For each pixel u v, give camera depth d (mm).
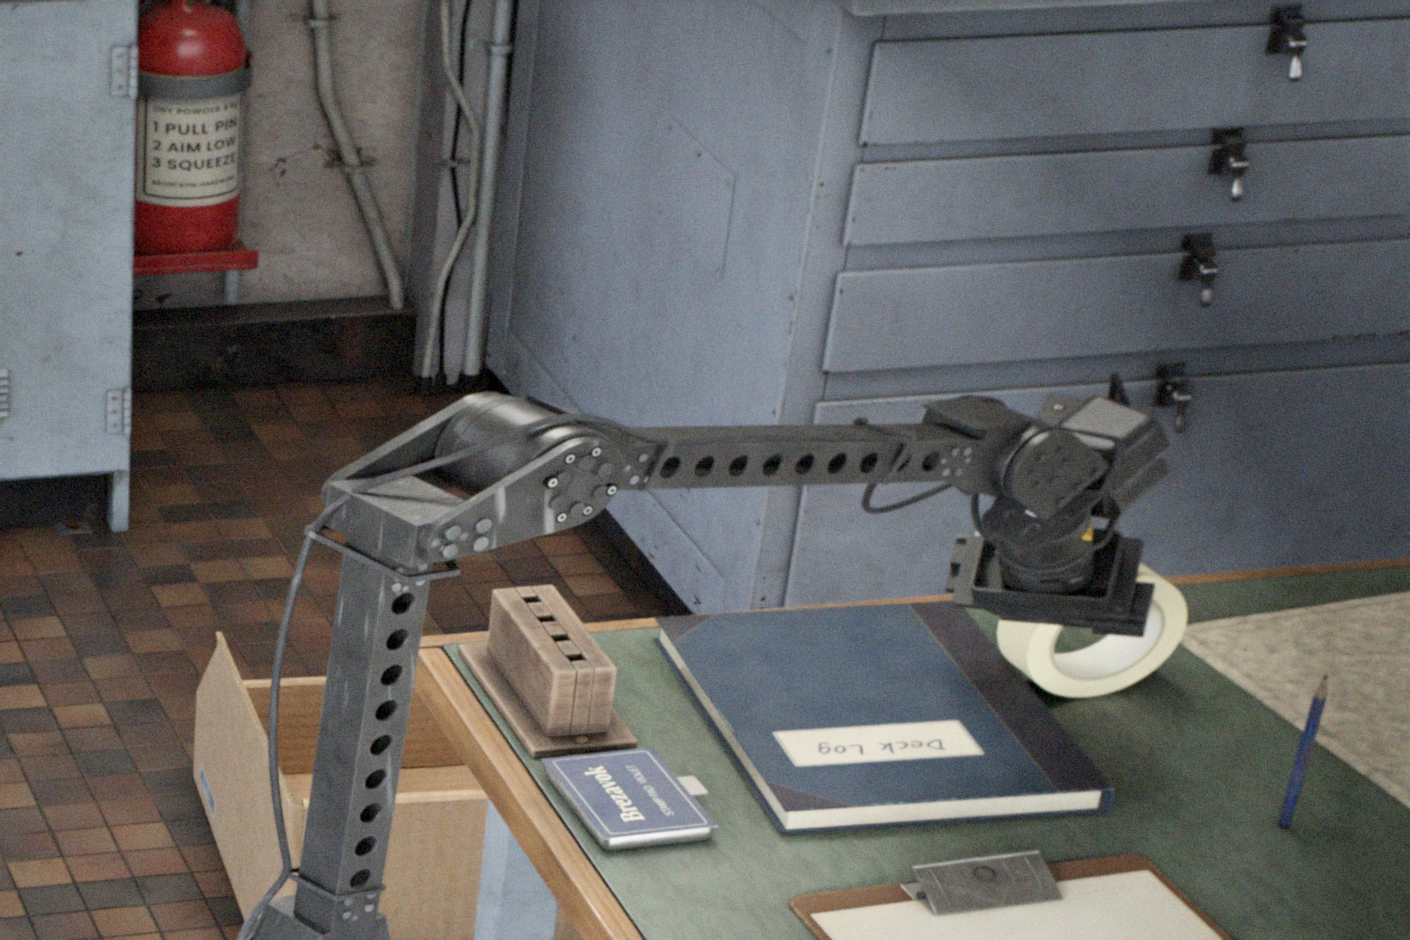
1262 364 3972
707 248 3993
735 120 3870
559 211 4436
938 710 2488
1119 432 2349
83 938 3668
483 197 4647
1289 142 3779
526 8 4426
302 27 4566
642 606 4326
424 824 3413
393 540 1992
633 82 4136
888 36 3598
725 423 4026
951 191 3723
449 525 1978
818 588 4025
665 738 2484
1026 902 2308
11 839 3826
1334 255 3886
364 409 4774
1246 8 3670
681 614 4276
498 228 4650
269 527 4470
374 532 2001
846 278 3764
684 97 3997
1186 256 3841
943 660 2550
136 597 4301
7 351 4229
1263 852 2382
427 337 4769
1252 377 3969
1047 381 3921
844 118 3648
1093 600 2419
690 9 3942
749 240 3883
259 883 3592
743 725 2461
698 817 2370
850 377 3858
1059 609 2439
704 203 3982
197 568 4370
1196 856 2375
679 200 4050
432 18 4572
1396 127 3806
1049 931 2283
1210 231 3840
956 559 2489
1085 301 3852
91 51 4005
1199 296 3881
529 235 4554
